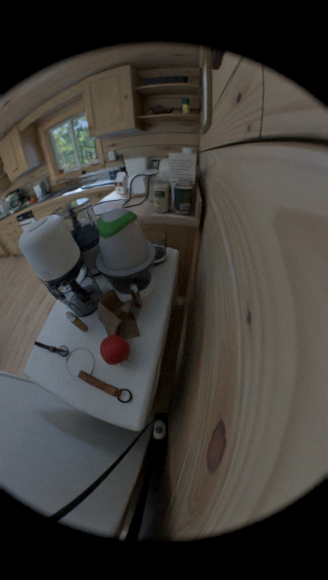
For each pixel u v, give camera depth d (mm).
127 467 147
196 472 77
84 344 312
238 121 83
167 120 721
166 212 504
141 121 692
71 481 61
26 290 1513
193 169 438
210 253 327
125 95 408
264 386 60
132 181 592
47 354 291
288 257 60
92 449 179
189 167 434
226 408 96
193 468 89
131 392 248
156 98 534
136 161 813
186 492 61
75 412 366
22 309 1324
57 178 1313
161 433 370
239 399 85
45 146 879
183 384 407
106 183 955
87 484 68
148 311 363
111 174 920
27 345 1056
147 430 403
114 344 248
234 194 154
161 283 416
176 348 668
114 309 364
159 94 484
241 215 135
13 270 1847
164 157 1089
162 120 721
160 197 447
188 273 717
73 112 579
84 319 354
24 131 505
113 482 91
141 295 383
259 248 97
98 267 316
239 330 122
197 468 81
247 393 75
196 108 579
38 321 1227
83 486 61
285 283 63
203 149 539
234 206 157
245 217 124
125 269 303
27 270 1782
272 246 78
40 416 214
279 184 58
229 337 141
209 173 372
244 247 129
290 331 53
